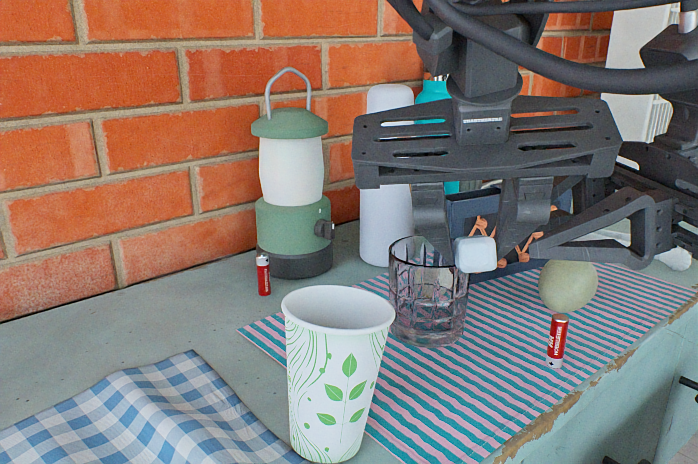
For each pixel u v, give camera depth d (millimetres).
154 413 426
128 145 631
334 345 360
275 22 709
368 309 422
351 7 780
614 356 531
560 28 1136
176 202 687
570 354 534
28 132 562
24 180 571
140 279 684
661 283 677
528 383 490
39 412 453
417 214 343
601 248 371
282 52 728
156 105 641
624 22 1012
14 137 555
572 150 304
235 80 695
